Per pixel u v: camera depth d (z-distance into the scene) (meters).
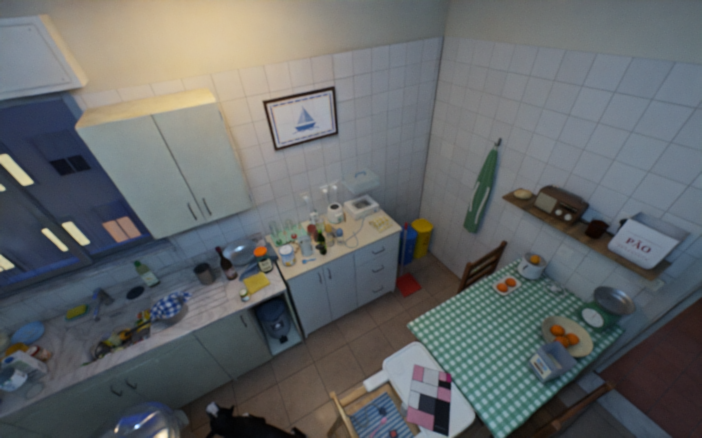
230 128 1.712
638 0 1.175
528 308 1.811
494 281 1.987
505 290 1.899
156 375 1.778
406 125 2.374
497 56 1.773
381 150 2.394
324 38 1.685
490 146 2.052
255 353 2.169
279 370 2.332
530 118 1.732
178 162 1.386
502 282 1.973
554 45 1.489
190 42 1.397
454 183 2.513
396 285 2.903
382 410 1.556
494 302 1.859
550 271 1.987
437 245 3.087
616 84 1.329
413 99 2.257
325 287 2.214
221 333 1.853
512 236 2.166
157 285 1.974
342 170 2.311
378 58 1.921
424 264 3.118
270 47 1.576
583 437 1.881
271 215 2.218
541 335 1.671
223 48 1.475
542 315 1.768
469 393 1.459
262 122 1.784
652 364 2.200
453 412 1.400
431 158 2.663
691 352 2.251
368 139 2.263
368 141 2.274
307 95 1.806
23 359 1.438
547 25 1.484
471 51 1.916
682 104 1.171
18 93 1.118
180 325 1.720
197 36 1.397
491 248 2.401
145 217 1.457
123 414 1.503
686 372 2.143
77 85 1.186
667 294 1.440
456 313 1.814
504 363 1.562
